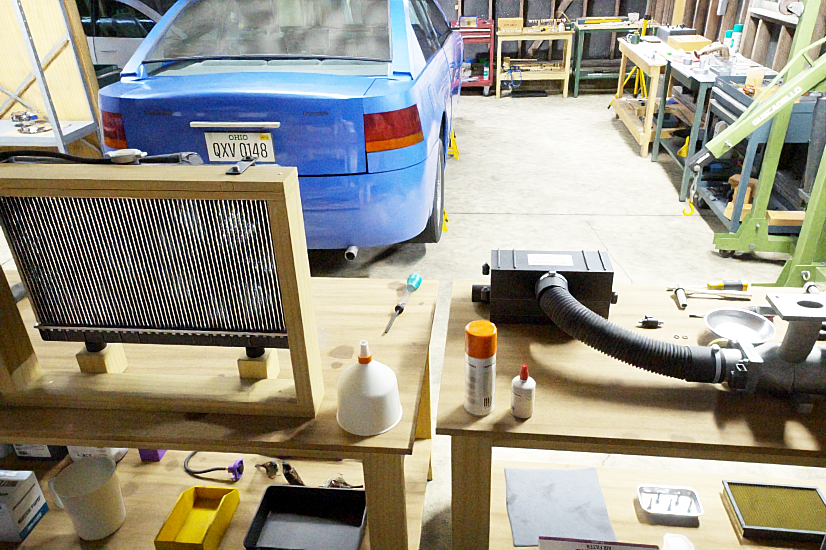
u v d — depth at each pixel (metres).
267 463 2.057
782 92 2.970
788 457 1.315
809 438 1.244
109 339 1.509
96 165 1.277
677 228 4.205
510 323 1.635
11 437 1.532
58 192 1.221
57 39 4.643
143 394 1.459
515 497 1.966
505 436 1.283
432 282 1.974
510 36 7.468
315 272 3.796
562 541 1.587
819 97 2.994
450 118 4.306
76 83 4.781
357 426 1.360
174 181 1.184
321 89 2.798
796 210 3.962
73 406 1.482
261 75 3.011
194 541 1.858
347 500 1.935
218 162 2.872
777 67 4.429
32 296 1.487
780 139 3.347
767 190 3.479
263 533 1.874
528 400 1.288
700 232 4.138
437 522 2.136
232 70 3.436
